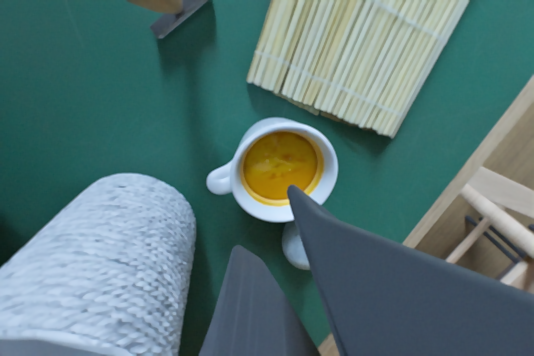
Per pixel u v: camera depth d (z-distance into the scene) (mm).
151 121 175
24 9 138
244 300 73
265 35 153
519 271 557
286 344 71
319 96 174
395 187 227
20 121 164
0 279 102
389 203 235
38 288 95
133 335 99
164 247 147
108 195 158
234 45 160
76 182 188
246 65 166
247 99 177
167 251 146
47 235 126
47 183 186
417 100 192
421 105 194
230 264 84
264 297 80
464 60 182
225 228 224
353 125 192
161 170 192
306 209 62
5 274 104
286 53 155
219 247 233
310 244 51
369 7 153
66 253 111
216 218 218
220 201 211
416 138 207
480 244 1346
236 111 179
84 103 164
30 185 185
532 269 555
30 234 203
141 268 124
